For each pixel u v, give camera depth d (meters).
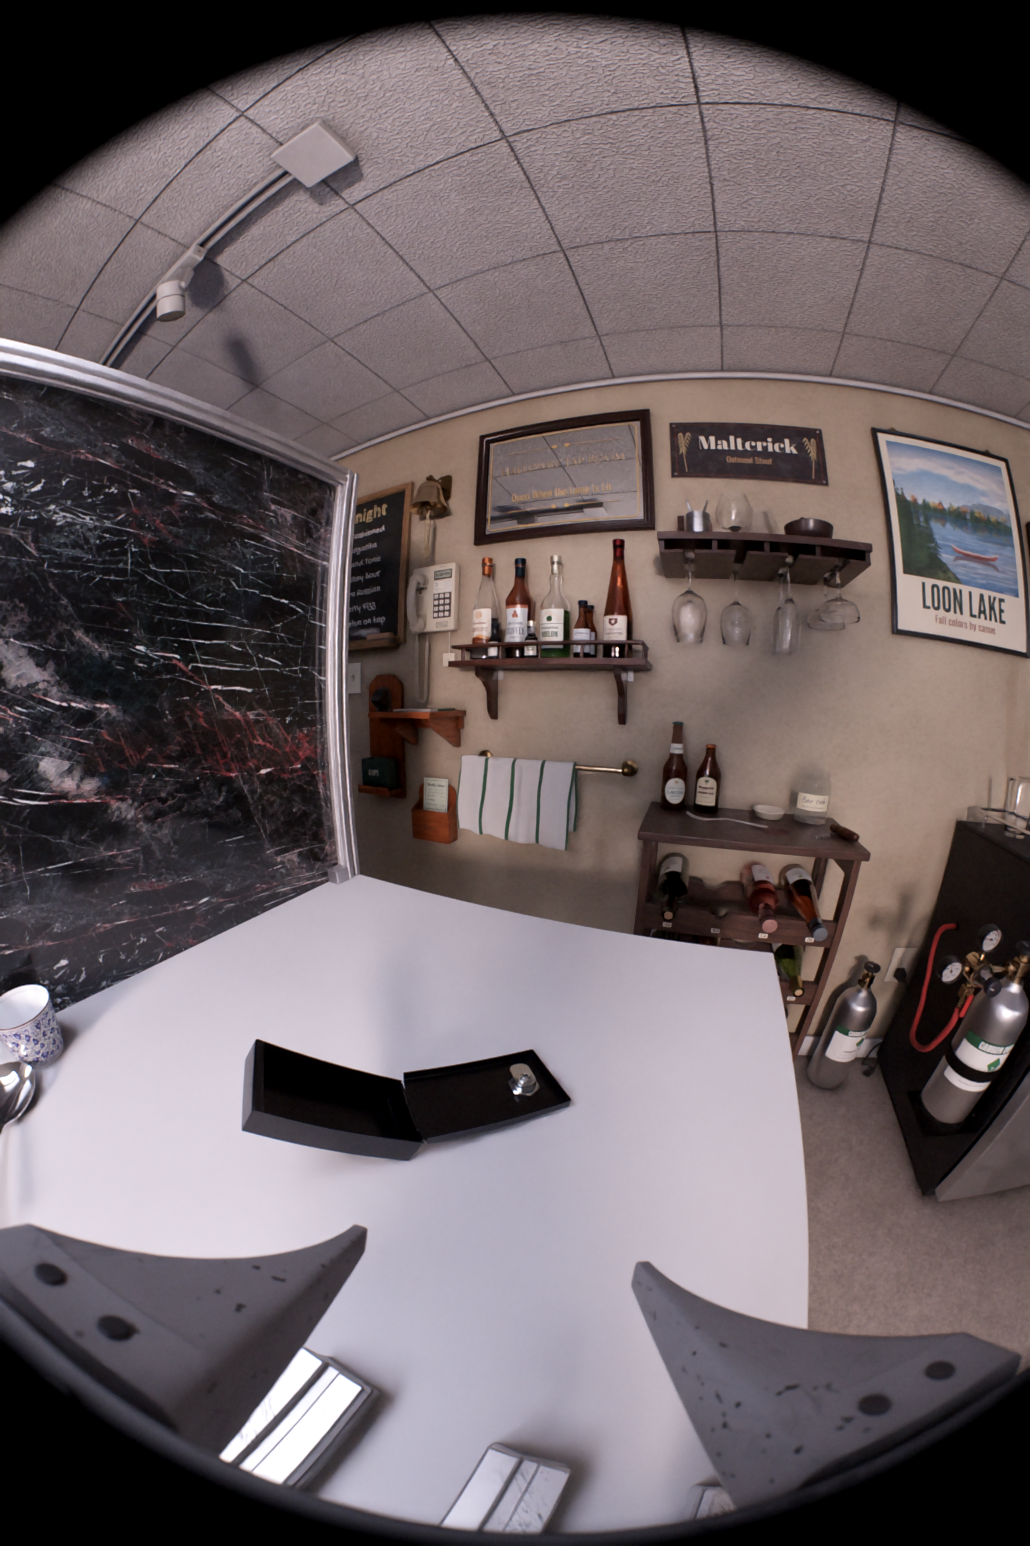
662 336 0.742
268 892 0.607
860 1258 0.419
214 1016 0.356
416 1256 0.164
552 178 0.283
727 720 1.082
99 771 0.348
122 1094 0.216
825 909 1.063
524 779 1.228
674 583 1.060
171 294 0.296
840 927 0.803
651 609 1.096
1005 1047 0.428
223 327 0.529
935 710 0.861
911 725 0.896
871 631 0.894
